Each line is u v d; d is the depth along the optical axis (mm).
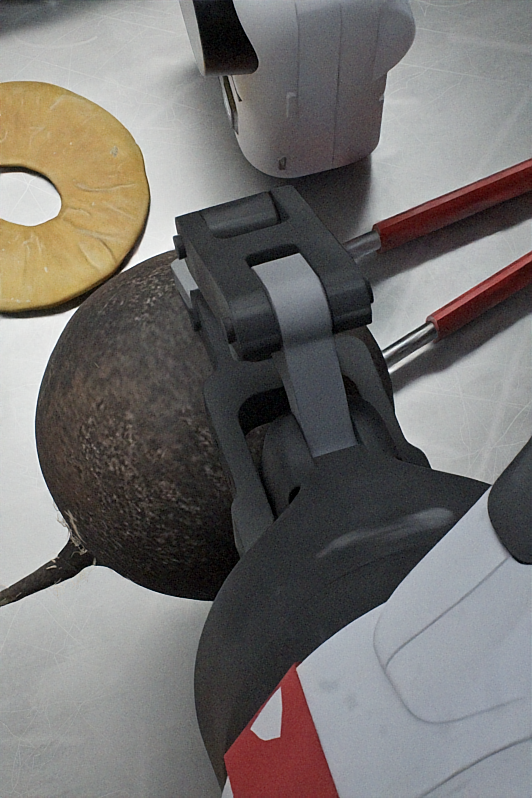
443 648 267
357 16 509
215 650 336
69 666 569
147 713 564
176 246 393
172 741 562
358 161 616
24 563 578
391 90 623
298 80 535
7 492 584
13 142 611
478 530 282
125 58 627
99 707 565
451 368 595
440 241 607
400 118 620
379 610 290
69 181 608
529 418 590
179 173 615
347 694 277
